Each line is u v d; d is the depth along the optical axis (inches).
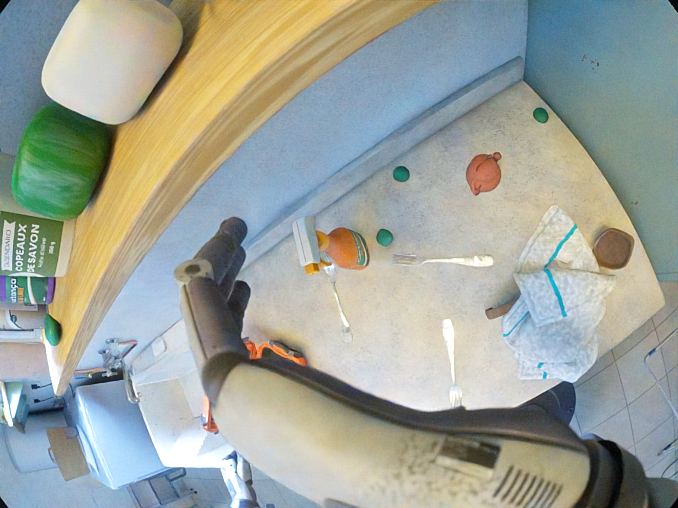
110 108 3.80
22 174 3.56
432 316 21.21
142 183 4.27
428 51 14.38
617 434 31.08
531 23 12.77
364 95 16.37
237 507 14.92
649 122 8.27
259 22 3.33
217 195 18.94
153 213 4.51
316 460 2.09
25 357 28.21
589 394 36.66
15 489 25.71
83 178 4.85
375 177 24.45
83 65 2.80
